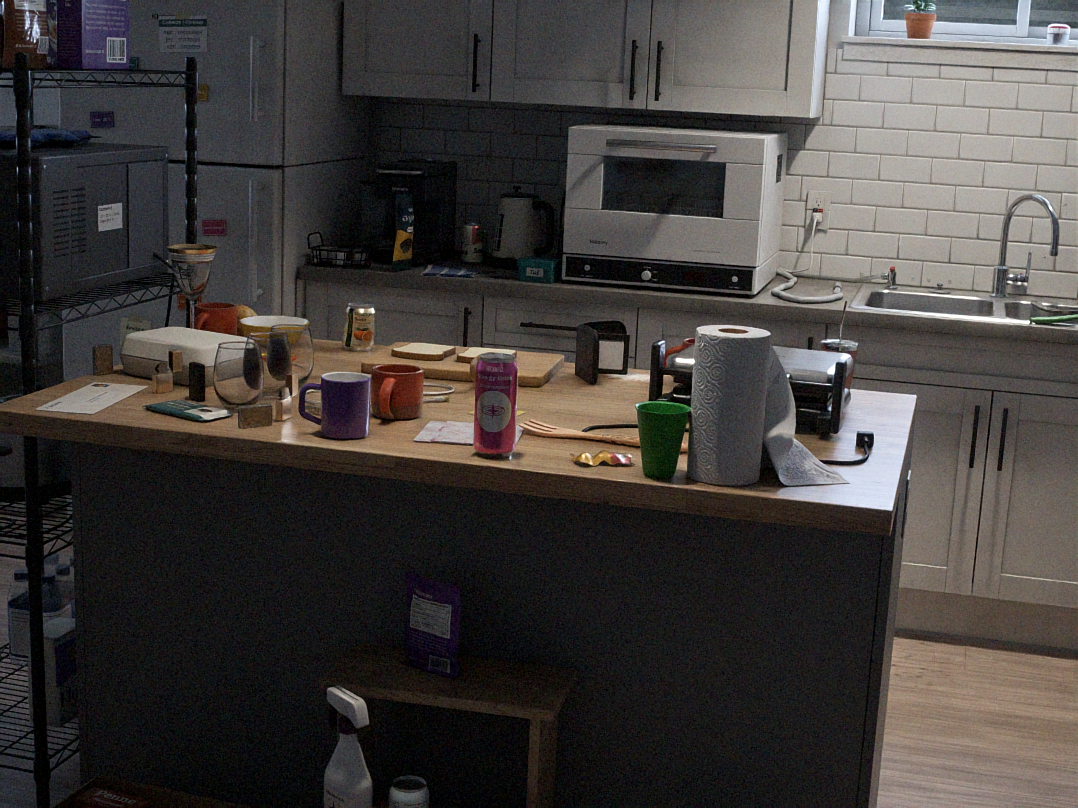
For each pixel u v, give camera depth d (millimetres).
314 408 2667
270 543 2810
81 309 4618
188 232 3375
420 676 2619
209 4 4323
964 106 4543
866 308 4169
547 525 2660
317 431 2553
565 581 2671
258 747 2901
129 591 2911
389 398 2604
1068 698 3938
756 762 2641
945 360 4140
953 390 4141
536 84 4540
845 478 2399
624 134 4264
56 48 3214
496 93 4577
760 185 4192
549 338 4416
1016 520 4170
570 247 4367
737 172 4202
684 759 2675
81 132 3250
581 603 2671
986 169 4559
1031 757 3581
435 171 4644
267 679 2867
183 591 2879
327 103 4663
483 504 2684
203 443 2510
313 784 2885
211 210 4442
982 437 4144
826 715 2591
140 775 2986
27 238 2776
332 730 2851
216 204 4434
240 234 4432
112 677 2959
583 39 4485
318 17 4537
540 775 2573
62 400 2686
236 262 4452
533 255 4665
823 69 4574
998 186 4559
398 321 4537
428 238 4767
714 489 2303
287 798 2906
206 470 2817
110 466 2870
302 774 2887
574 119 4861
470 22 4556
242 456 2496
